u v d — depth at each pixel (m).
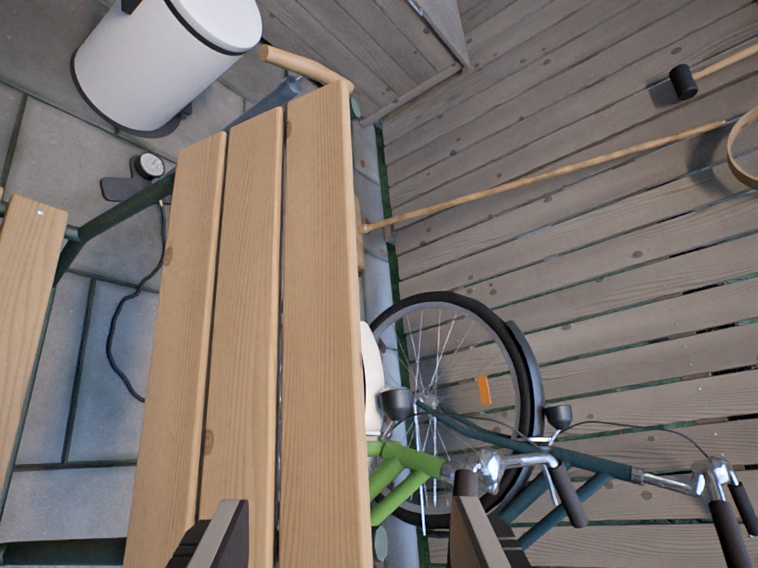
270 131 0.495
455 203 1.676
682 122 1.487
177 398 0.421
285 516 0.339
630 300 1.448
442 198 1.994
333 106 0.467
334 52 1.912
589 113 1.688
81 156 1.148
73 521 0.915
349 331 0.369
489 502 1.201
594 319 1.499
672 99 1.523
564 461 1.118
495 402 1.628
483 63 2.047
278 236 0.443
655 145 1.460
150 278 1.188
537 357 1.580
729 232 1.334
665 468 1.286
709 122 1.440
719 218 1.358
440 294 1.452
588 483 1.081
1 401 0.527
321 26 1.797
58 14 1.214
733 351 1.261
